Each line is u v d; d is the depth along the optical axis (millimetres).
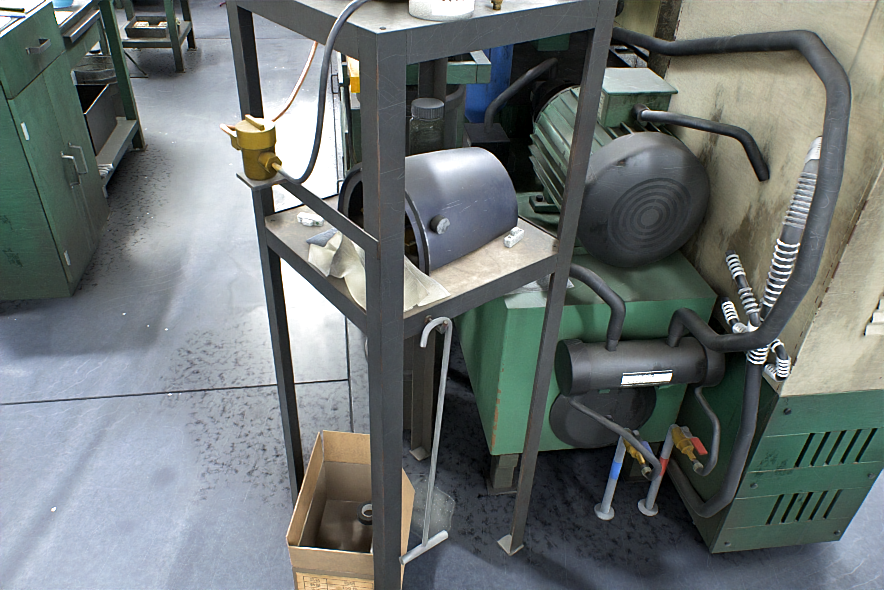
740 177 1465
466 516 1760
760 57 1378
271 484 1825
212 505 1765
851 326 1285
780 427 1429
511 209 1224
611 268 1601
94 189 2718
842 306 1253
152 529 1702
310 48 5241
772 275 1230
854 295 1241
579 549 1692
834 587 1633
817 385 1369
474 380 1878
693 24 1622
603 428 1667
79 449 1906
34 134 2208
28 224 2309
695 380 1492
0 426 1969
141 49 5046
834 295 1234
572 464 1915
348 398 2103
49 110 2335
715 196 1564
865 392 1400
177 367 2197
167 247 2797
